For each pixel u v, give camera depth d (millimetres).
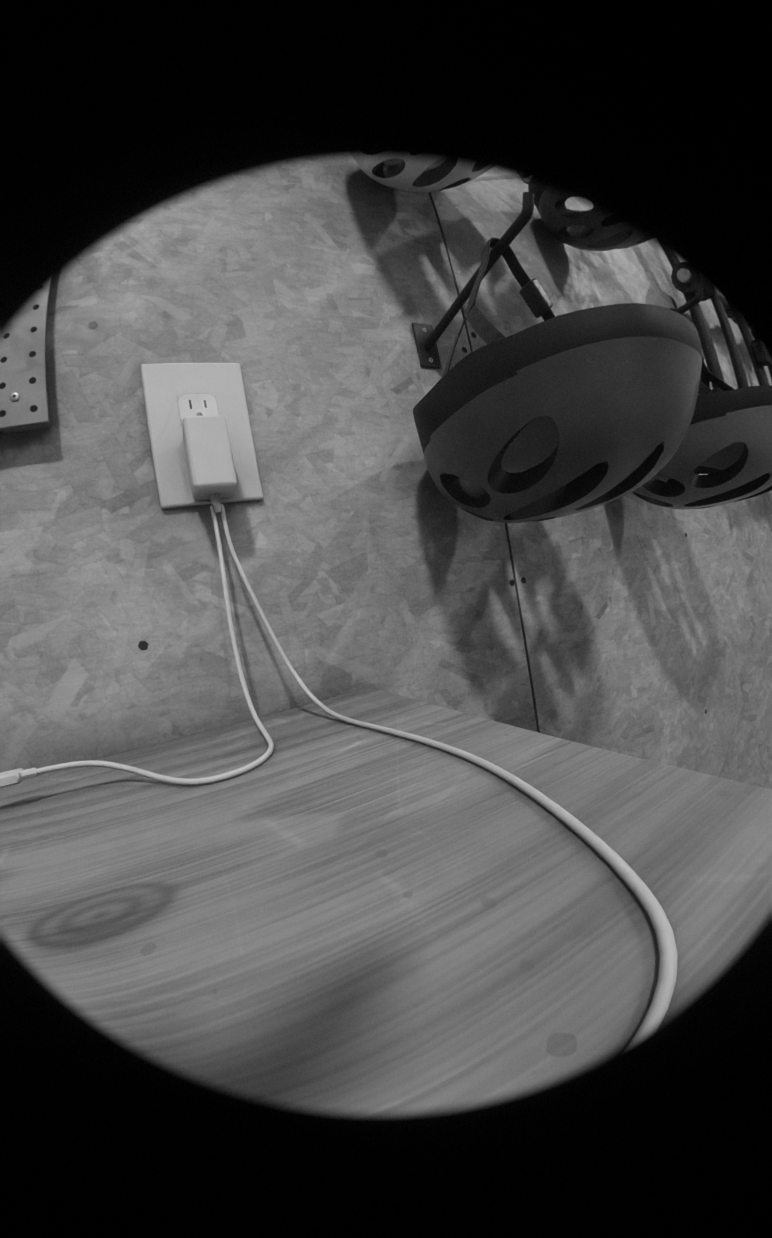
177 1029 75
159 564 348
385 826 151
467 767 188
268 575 386
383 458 435
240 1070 64
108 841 170
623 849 110
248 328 377
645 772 149
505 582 501
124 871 144
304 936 101
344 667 416
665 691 637
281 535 391
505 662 500
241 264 372
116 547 334
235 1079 62
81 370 318
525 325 524
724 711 724
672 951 70
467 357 276
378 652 431
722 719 721
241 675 326
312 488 403
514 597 506
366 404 427
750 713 775
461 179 394
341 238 416
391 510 438
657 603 629
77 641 321
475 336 487
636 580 606
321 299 407
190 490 353
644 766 154
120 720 334
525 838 127
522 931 90
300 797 188
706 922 77
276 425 389
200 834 167
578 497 303
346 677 417
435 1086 58
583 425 249
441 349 467
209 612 364
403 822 151
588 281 588
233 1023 76
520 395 259
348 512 419
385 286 438
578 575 553
